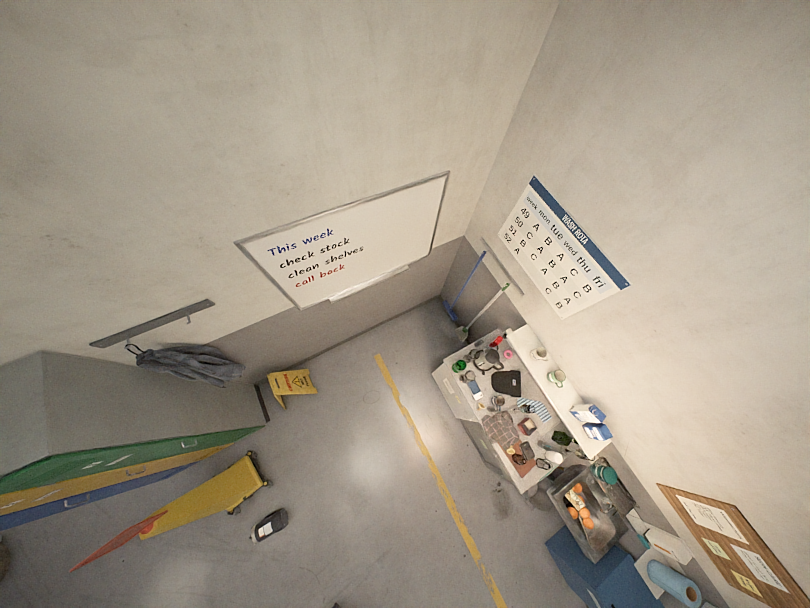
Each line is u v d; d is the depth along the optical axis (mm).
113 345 1210
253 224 1035
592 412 1464
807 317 703
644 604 1800
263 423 2424
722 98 671
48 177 630
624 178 944
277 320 1775
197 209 875
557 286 1447
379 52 754
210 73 619
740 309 817
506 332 2065
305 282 1538
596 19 823
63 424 983
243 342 1798
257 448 2477
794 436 832
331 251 1413
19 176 604
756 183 682
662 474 1368
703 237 822
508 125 1281
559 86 1003
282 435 2540
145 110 617
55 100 538
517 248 1602
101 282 923
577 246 1228
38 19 455
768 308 761
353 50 720
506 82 1061
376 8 669
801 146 600
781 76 584
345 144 943
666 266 946
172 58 570
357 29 685
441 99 981
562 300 1459
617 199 995
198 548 2163
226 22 565
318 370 2806
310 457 2494
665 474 1351
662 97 768
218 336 1582
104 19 488
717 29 632
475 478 2572
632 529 1777
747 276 772
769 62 590
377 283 1931
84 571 2040
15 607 1927
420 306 3220
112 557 2087
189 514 1607
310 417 2625
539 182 1261
